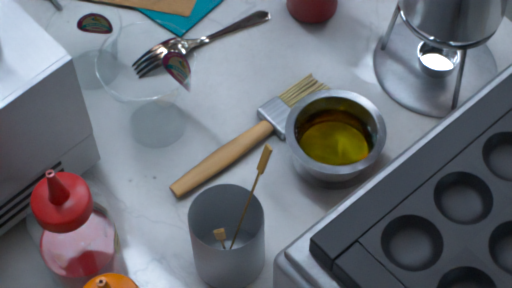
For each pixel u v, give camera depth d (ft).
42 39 2.419
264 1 3.190
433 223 2.196
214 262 2.576
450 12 2.559
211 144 2.953
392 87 3.013
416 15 2.657
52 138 2.599
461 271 2.156
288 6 3.132
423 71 3.026
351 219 2.203
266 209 2.855
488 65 3.048
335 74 3.056
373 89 3.030
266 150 2.408
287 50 3.100
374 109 2.803
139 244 2.816
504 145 2.314
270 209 2.855
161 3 3.173
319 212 2.848
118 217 2.854
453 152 2.274
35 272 2.785
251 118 2.990
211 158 2.888
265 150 2.412
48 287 2.764
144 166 2.925
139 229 2.836
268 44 3.111
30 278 2.777
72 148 2.713
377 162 2.916
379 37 3.118
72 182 2.323
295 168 2.912
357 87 3.033
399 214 2.207
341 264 2.157
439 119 2.979
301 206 2.857
